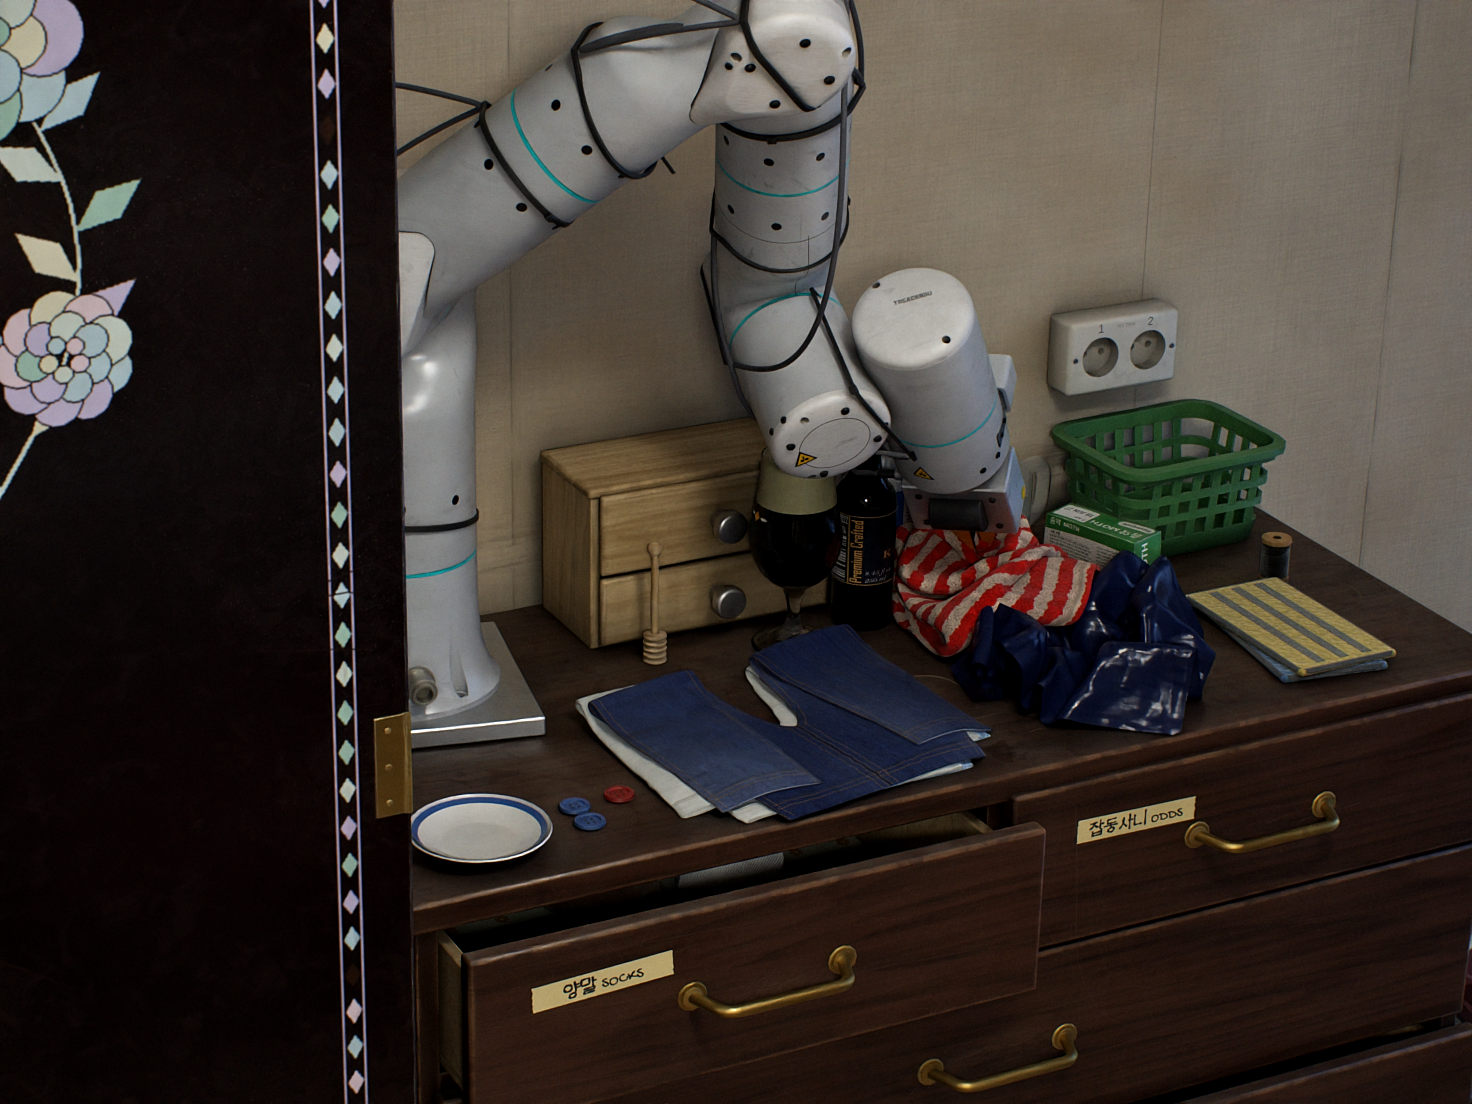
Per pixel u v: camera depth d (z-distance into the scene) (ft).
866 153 9.670
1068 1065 8.991
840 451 8.739
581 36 7.926
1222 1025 9.385
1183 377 10.513
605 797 8.543
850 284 9.810
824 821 8.495
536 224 8.071
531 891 8.154
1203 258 10.377
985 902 8.567
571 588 9.437
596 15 9.110
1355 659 9.323
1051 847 8.847
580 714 9.005
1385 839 9.414
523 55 9.053
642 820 8.449
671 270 9.512
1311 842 9.284
